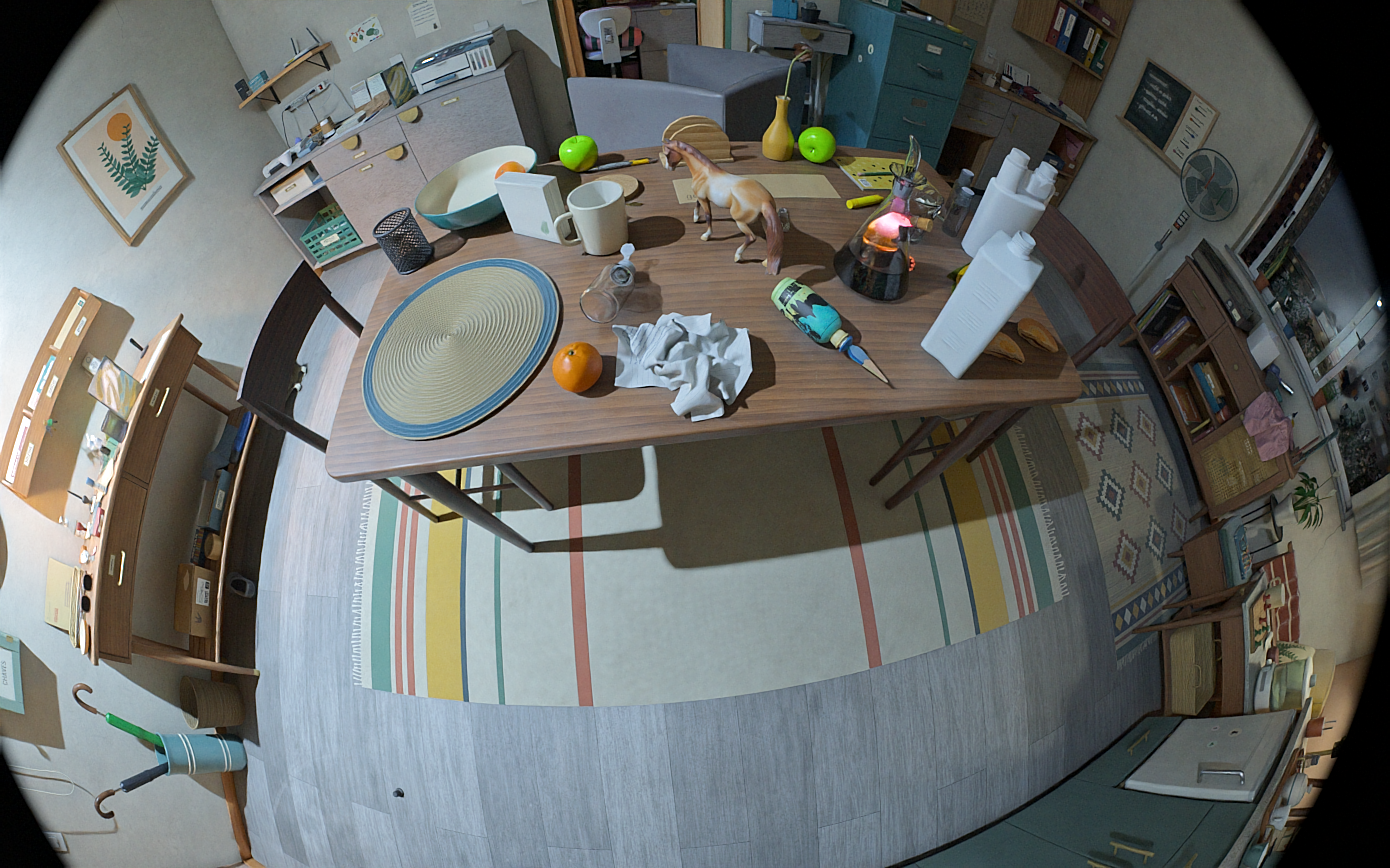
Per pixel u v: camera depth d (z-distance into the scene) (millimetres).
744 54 1191
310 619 1082
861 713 926
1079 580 978
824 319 451
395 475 473
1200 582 690
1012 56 1127
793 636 1028
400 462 460
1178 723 450
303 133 1308
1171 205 820
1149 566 929
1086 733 745
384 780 864
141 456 594
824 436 1255
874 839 756
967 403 450
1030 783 727
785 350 490
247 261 1279
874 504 1158
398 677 1009
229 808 631
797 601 1065
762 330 504
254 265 1337
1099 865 227
